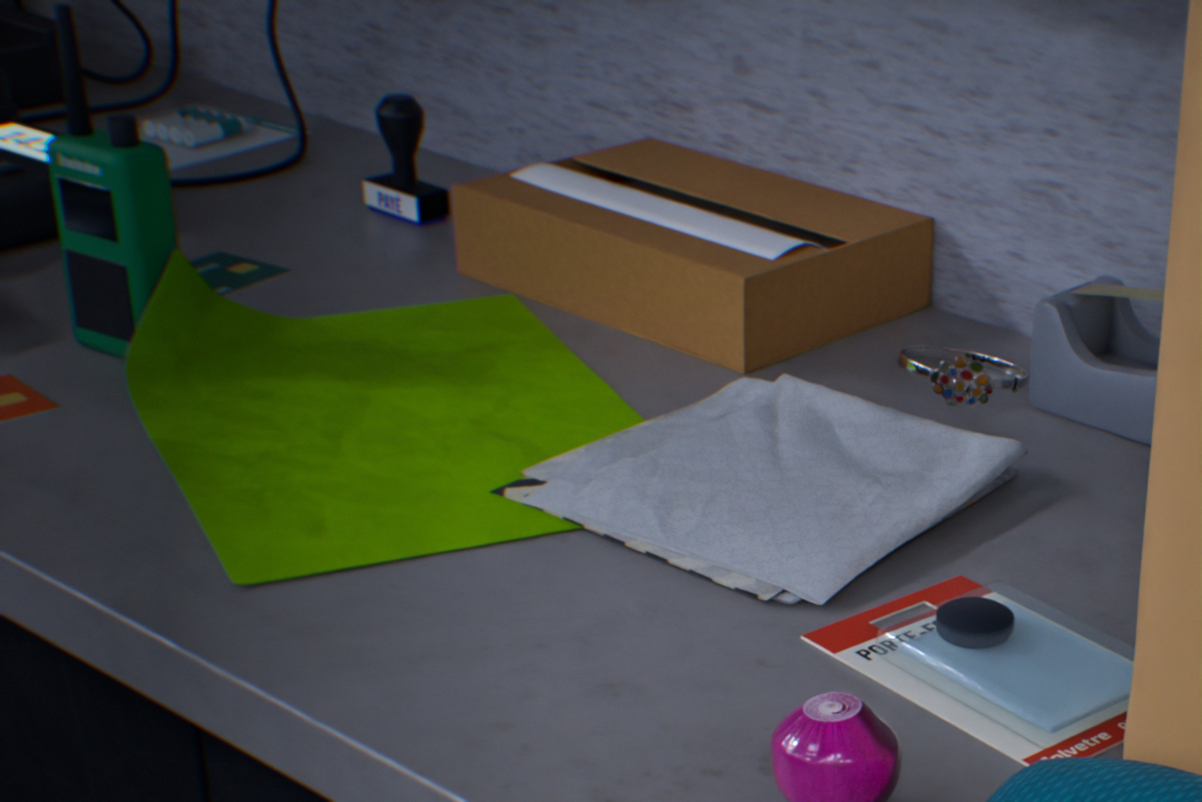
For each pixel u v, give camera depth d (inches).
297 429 39.45
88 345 42.37
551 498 36.96
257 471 37.86
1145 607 28.30
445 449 39.05
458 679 31.87
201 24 60.04
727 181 47.93
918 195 46.55
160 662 32.73
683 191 47.21
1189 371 26.45
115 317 41.55
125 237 40.60
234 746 33.94
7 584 34.92
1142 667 28.67
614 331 44.92
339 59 56.90
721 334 43.17
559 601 34.21
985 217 45.65
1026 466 39.87
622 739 30.62
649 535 35.79
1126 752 29.41
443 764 29.79
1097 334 42.43
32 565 34.35
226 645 32.41
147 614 33.13
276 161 54.25
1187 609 27.78
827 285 44.32
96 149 40.23
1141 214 43.22
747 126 48.89
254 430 39.40
